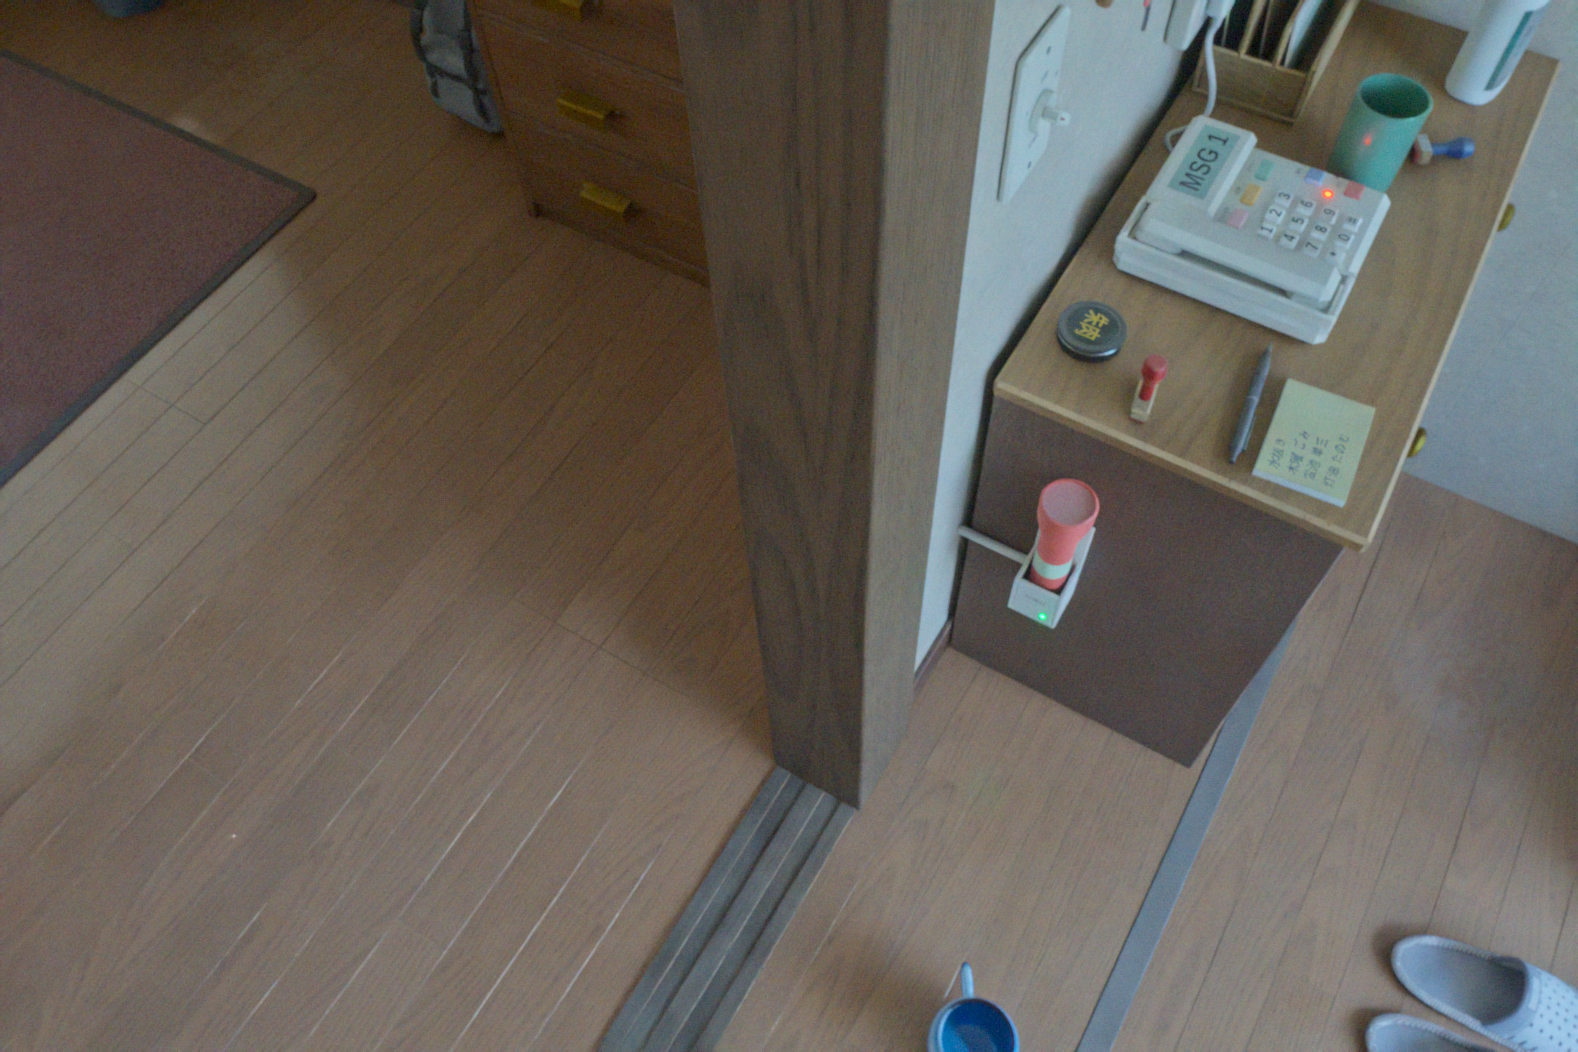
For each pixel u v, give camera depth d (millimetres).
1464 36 1269
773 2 536
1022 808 1410
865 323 682
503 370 1789
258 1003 1327
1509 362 1579
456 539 1637
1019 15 717
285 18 2267
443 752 1475
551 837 1414
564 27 1553
